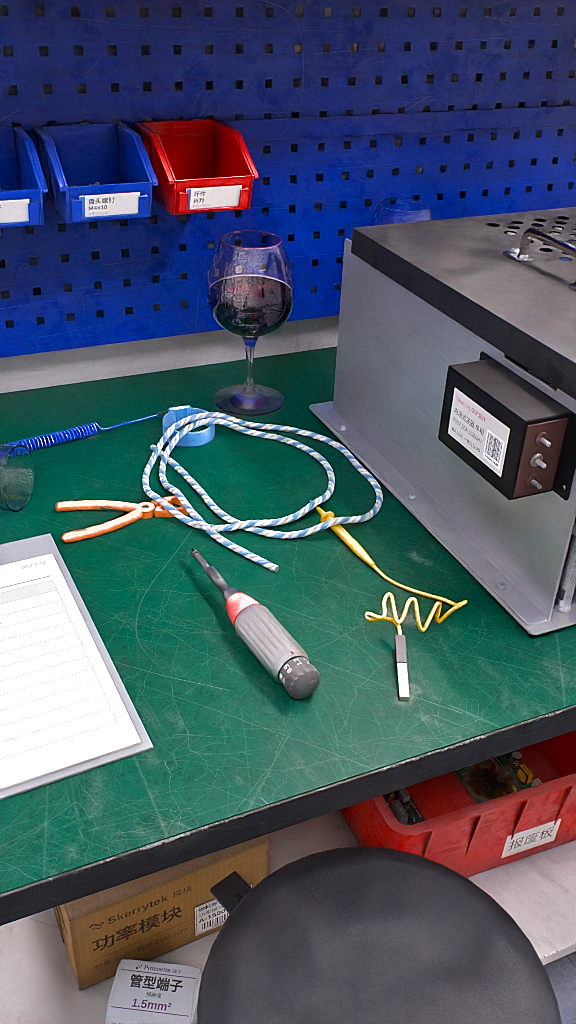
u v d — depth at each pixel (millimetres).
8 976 1164
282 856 1324
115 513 978
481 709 752
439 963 825
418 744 718
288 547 936
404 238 1004
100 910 1088
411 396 986
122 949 1147
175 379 1265
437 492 974
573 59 1269
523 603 851
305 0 1088
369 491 1034
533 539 832
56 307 1155
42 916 1234
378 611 854
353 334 1085
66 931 1129
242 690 761
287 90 1133
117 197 979
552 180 1357
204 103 1101
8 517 965
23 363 1215
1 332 1144
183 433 1085
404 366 988
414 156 1247
